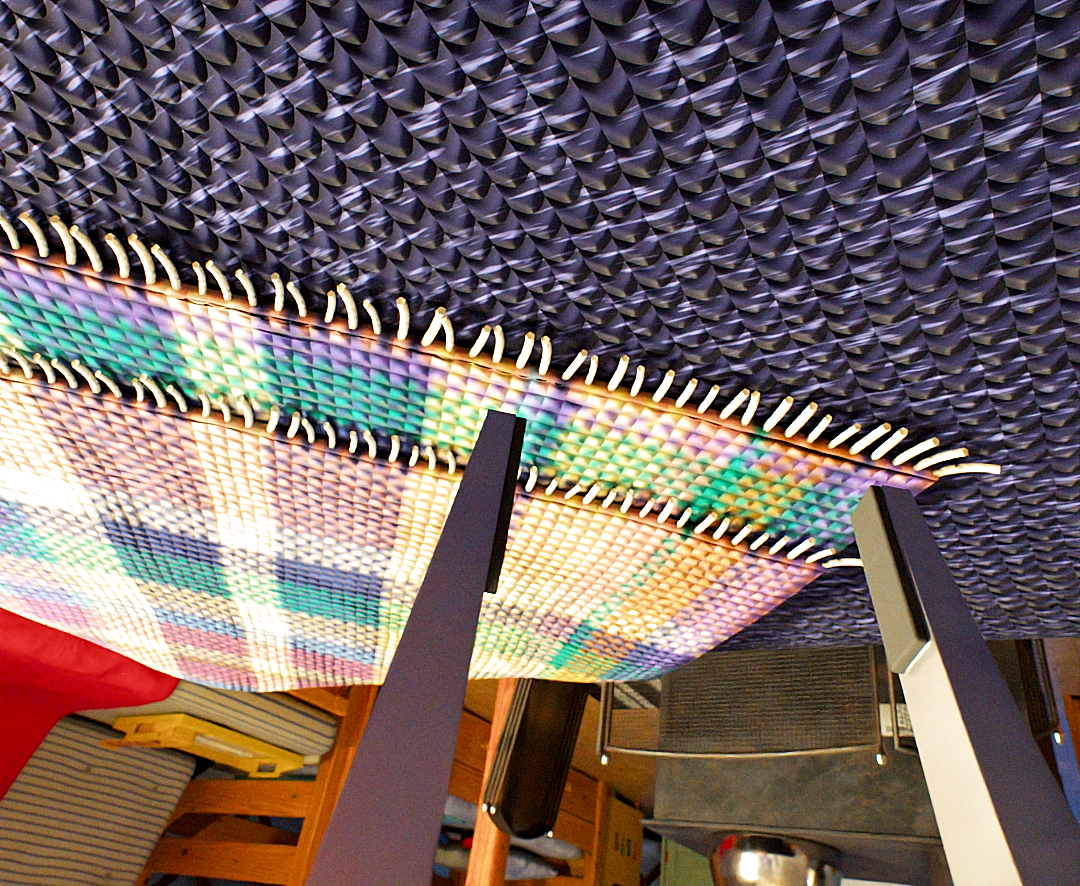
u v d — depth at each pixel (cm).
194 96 24.2
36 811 238.9
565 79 22.0
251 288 30.1
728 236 25.5
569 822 368.6
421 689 10.1
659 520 38.9
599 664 56.4
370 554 47.6
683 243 26.0
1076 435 31.2
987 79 20.5
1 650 188.9
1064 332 27.0
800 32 20.1
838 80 21.0
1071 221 23.5
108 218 28.9
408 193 26.0
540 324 30.2
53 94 24.9
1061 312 26.3
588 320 29.6
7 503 48.6
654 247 26.3
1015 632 46.6
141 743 233.3
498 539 12.2
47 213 29.2
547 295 28.8
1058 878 9.7
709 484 36.3
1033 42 19.7
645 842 462.4
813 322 28.1
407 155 24.8
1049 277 25.2
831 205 24.1
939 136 21.9
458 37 21.4
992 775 10.5
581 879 378.7
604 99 22.3
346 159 25.2
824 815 124.9
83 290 31.2
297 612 57.7
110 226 29.3
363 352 31.8
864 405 31.5
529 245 27.0
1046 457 32.6
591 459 36.0
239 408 37.1
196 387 36.0
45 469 44.1
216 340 32.6
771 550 39.4
